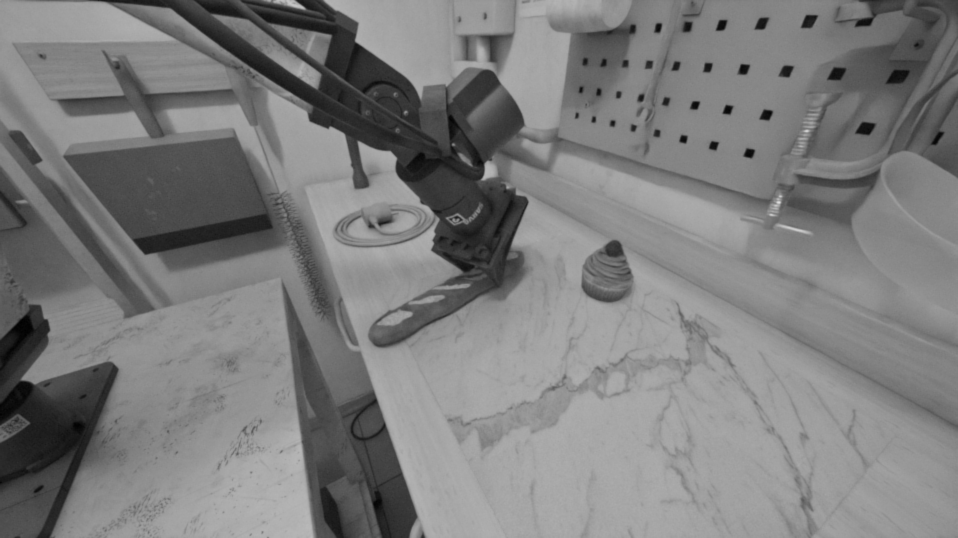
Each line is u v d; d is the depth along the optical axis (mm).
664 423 292
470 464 266
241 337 427
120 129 610
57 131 575
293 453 305
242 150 679
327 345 1076
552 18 445
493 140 298
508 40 673
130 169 591
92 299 717
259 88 675
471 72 283
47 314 631
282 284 524
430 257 525
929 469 259
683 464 263
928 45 243
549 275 478
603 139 518
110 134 607
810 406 303
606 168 552
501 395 317
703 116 387
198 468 295
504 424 293
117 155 571
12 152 497
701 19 362
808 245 352
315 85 221
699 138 398
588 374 336
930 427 286
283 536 253
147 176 608
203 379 374
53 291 680
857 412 298
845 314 329
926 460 264
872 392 315
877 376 321
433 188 300
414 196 734
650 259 507
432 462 268
